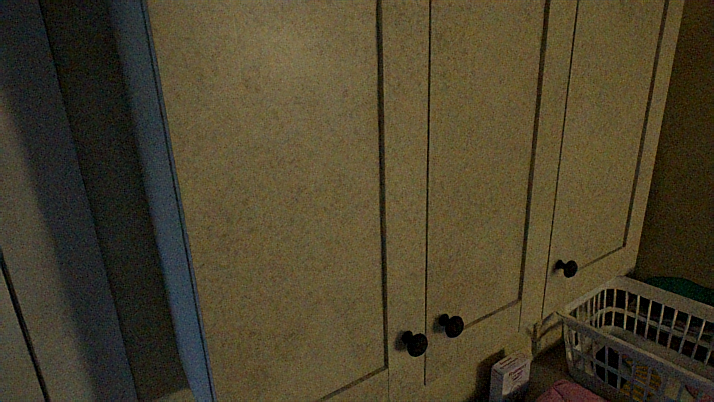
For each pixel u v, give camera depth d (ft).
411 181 1.771
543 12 2.030
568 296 2.836
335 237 1.649
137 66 1.433
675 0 2.689
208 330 1.411
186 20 1.154
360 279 1.775
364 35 1.507
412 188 1.784
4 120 1.740
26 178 1.827
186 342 1.905
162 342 2.402
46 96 1.798
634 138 2.883
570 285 2.814
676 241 5.540
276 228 1.493
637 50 2.621
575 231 2.727
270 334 1.555
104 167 2.033
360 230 1.712
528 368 4.328
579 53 2.234
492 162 2.083
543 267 2.556
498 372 4.132
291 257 1.557
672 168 5.411
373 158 1.661
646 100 2.849
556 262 2.631
